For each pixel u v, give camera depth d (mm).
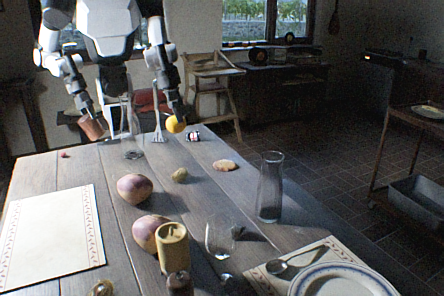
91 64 2708
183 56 2973
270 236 867
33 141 2514
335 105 4549
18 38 2357
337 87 4476
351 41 4250
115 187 1064
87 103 1265
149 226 744
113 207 962
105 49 1321
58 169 1163
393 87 3676
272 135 3458
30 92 2455
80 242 801
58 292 654
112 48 1333
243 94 3425
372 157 3034
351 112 4284
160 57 1063
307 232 884
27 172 1132
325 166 2843
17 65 2434
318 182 2589
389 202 2118
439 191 2081
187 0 2955
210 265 766
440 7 3262
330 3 3808
